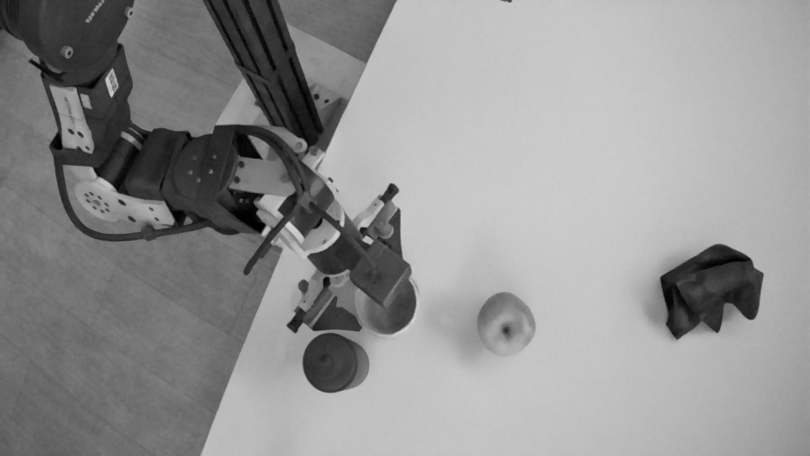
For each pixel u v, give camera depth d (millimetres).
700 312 680
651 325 720
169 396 1457
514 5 821
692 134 777
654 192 759
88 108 457
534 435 693
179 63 1667
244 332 1495
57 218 1566
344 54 1144
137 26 1701
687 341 714
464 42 807
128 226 1559
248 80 838
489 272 738
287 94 879
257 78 799
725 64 802
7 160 1611
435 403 704
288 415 701
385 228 622
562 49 805
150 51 1679
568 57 802
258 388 708
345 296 733
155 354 1481
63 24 365
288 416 701
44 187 1588
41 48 364
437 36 810
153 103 1640
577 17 817
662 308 725
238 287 1521
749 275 655
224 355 1482
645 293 729
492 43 807
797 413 686
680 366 707
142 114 1633
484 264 740
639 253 741
